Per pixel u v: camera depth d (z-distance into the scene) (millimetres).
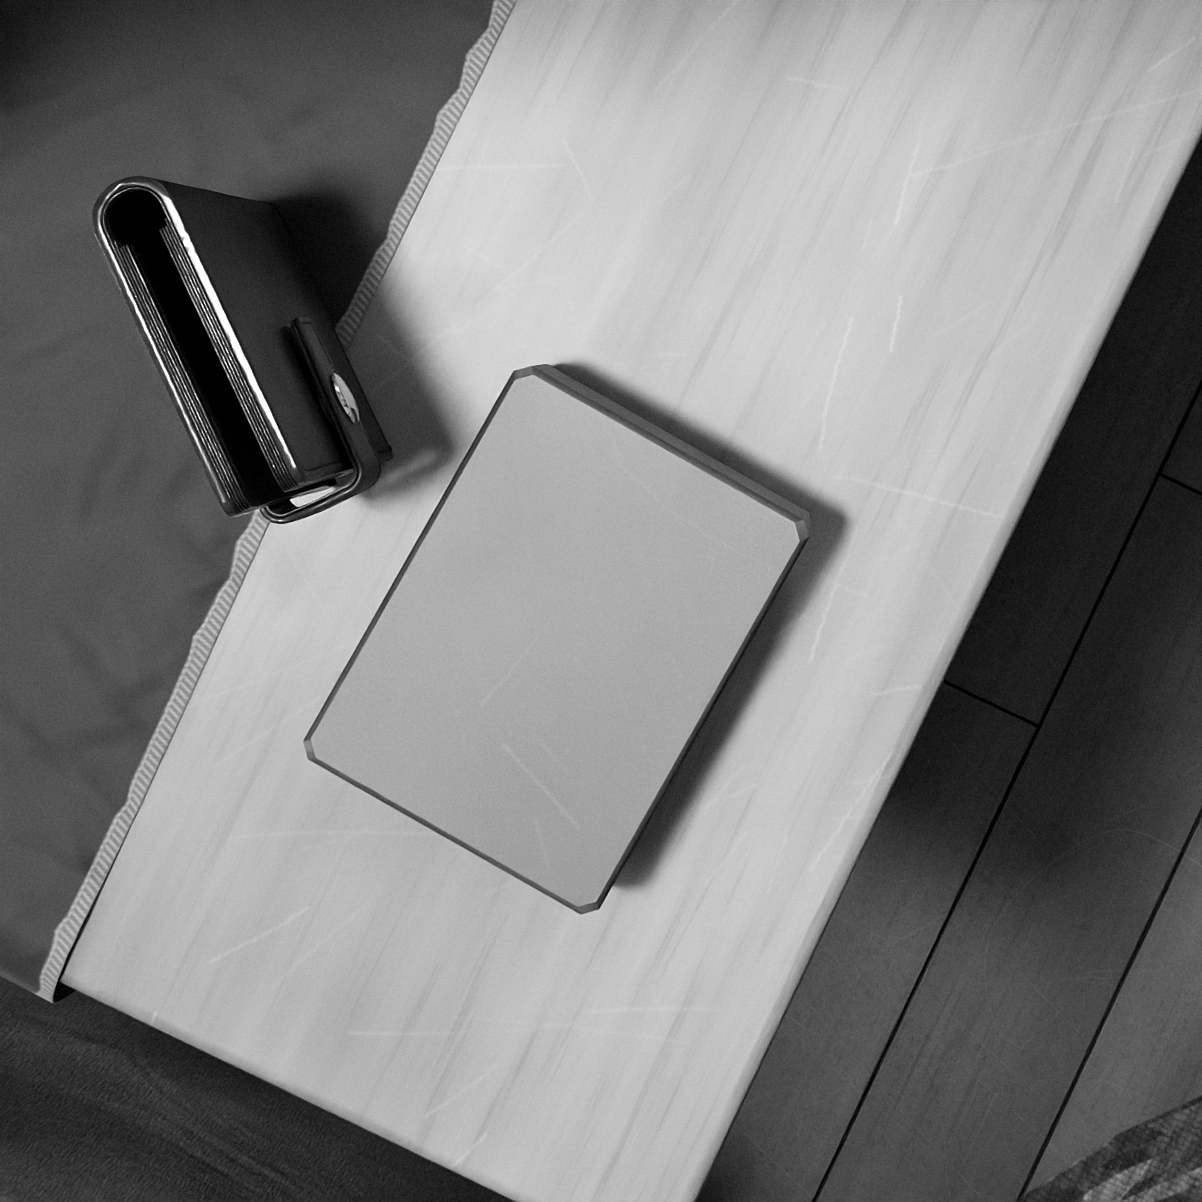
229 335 693
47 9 814
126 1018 1196
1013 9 815
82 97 814
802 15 815
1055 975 1542
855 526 811
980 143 814
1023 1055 1540
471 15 814
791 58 815
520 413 769
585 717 767
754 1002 807
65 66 814
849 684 809
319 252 812
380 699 767
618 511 769
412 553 769
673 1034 807
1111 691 1546
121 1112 1098
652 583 768
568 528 768
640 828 767
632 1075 806
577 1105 806
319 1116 1186
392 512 811
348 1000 807
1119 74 814
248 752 809
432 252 813
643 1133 806
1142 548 1548
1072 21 815
